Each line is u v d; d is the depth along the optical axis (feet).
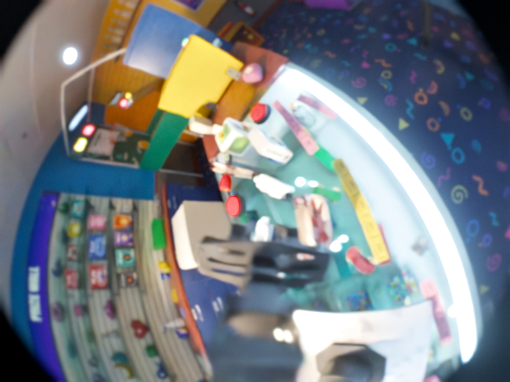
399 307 0.506
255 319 0.257
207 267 0.505
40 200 2.315
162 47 2.171
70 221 3.129
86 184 4.369
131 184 6.076
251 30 5.573
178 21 1.818
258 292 0.314
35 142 2.159
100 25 2.969
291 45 5.037
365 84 3.011
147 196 6.357
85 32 2.283
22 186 1.640
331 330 0.788
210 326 3.297
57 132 3.709
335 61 3.635
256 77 1.682
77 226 2.992
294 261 0.464
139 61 2.177
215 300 4.010
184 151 9.982
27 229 1.580
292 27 4.994
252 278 0.365
